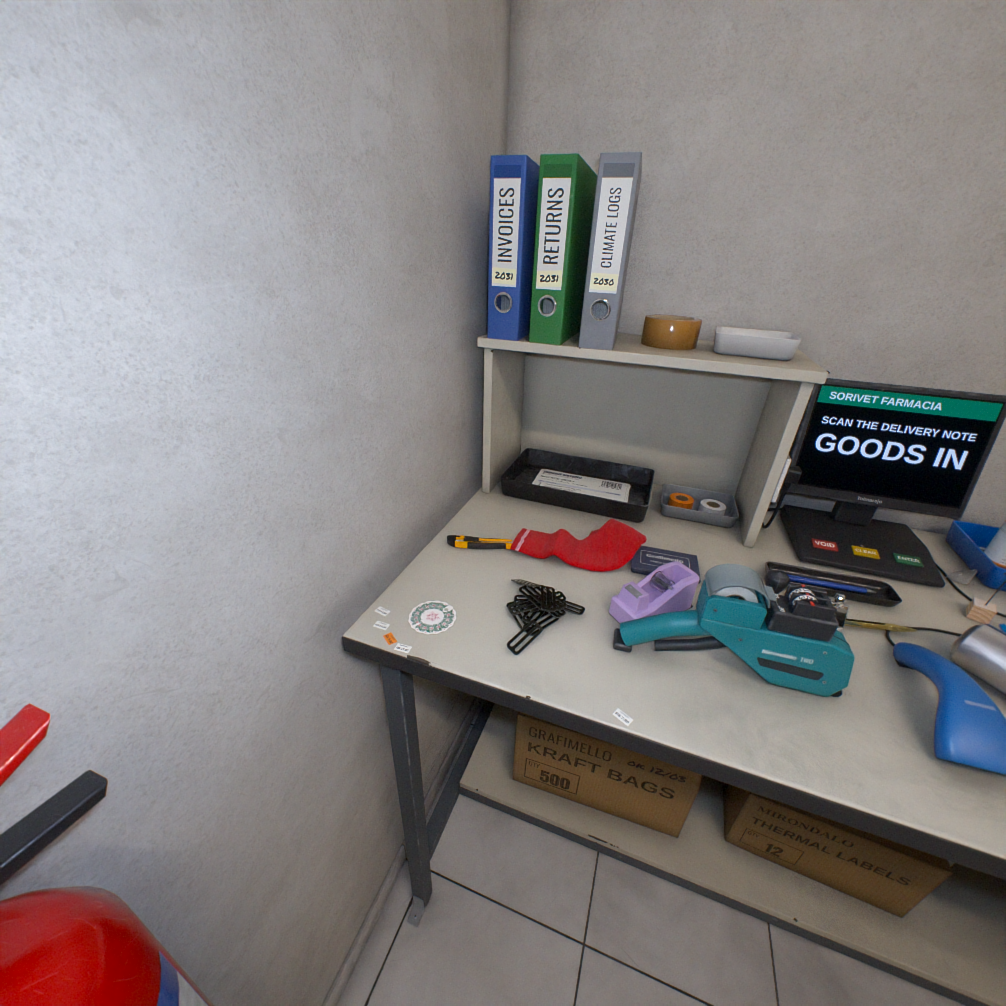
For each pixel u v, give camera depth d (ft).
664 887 3.657
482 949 3.287
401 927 3.377
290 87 1.383
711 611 1.750
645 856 3.242
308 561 1.896
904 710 1.777
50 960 0.832
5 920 0.872
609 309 2.407
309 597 1.949
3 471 0.940
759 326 2.867
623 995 3.109
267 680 1.807
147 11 1.014
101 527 1.134
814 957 3.320
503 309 2.816
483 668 1.877
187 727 1.494
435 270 2.386
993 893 3.129
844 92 2.294
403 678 2.218
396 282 2.086
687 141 2.587
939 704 1.641
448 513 3.201
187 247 1.194
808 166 2.461
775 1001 3.113
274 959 2.251
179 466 1.292
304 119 1.452
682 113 2.540
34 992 0.794
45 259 0.936
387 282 2.023
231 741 1.690
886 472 2.623
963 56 2.114
